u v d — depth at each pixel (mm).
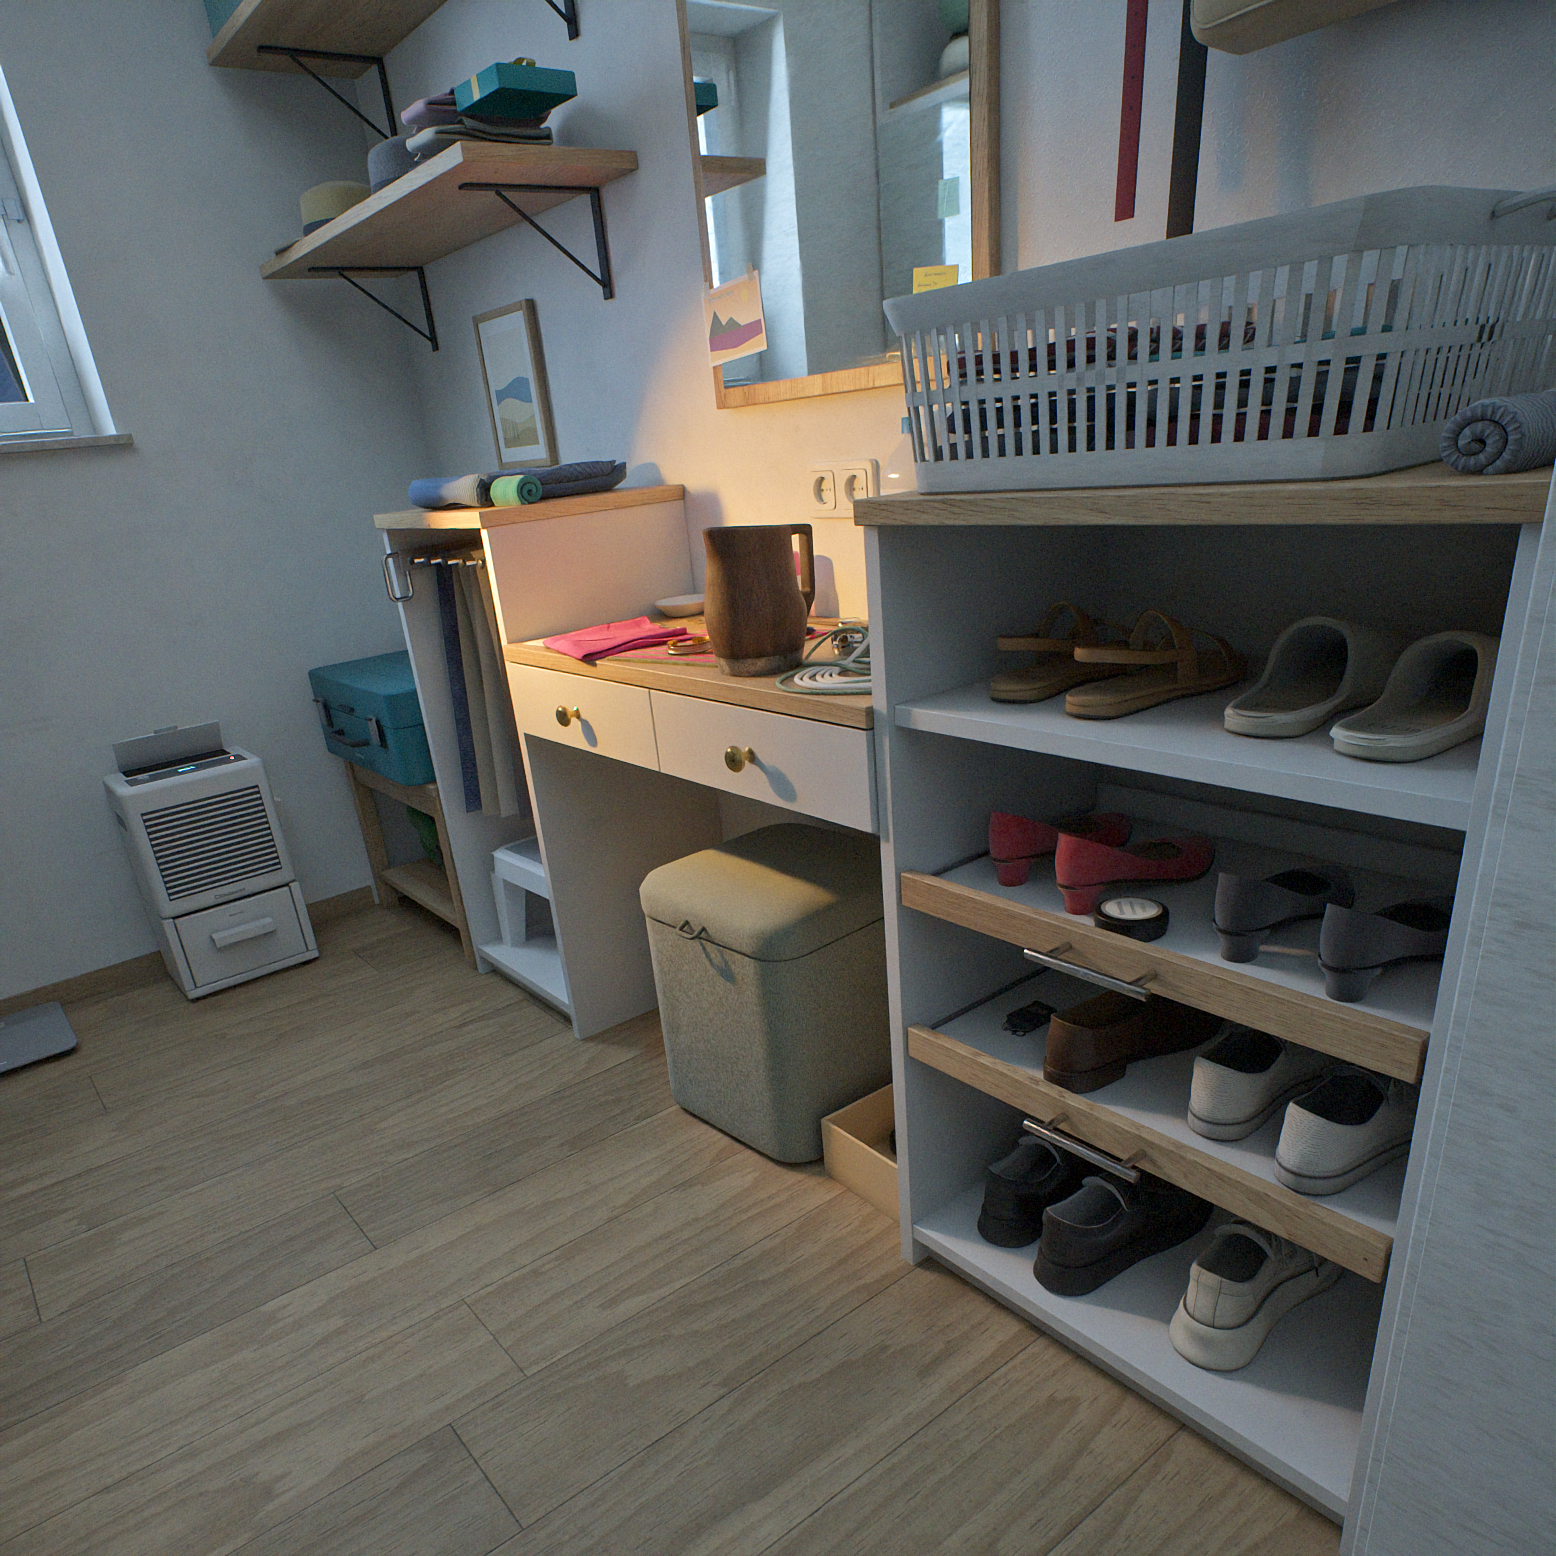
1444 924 1056
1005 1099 1259
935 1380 1332
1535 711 669
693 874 1740
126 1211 1814
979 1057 1278
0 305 2349
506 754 2190
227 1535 1233
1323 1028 917
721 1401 1336
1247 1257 1319
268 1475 1302
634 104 1768
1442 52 959
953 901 1220
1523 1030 734
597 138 1865
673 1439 1292
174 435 2420
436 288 2457
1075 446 969
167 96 2257
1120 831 1332
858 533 1689
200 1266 1666
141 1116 2089
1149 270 835
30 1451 1372
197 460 2458
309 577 2664
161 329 2354
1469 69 949
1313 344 774
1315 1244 992
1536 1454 825
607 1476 1254
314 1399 1403
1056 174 1261
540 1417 1341
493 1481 1263
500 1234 1666
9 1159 1996
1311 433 820
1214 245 792
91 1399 1441
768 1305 1475
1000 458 1002
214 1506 1270
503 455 2436
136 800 2336
